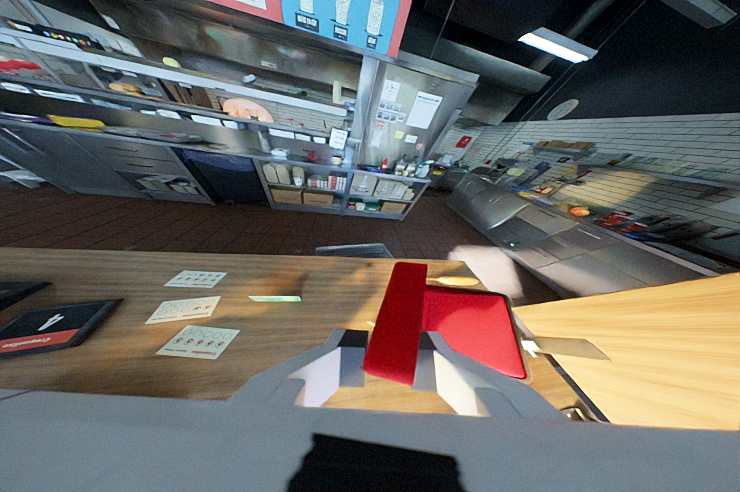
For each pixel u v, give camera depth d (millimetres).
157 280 345
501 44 2533
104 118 1359
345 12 987
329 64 2048
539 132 2553
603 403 249
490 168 3266
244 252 1386
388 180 1897
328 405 233
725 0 1360
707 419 174
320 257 486
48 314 258
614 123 1835
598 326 251
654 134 1583
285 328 308
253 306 333
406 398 253
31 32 990
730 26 1325
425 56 1912
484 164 3476
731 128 1266
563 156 2225
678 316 187
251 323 306
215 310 315
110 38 3081
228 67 2467
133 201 1739
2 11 2266
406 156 1828
